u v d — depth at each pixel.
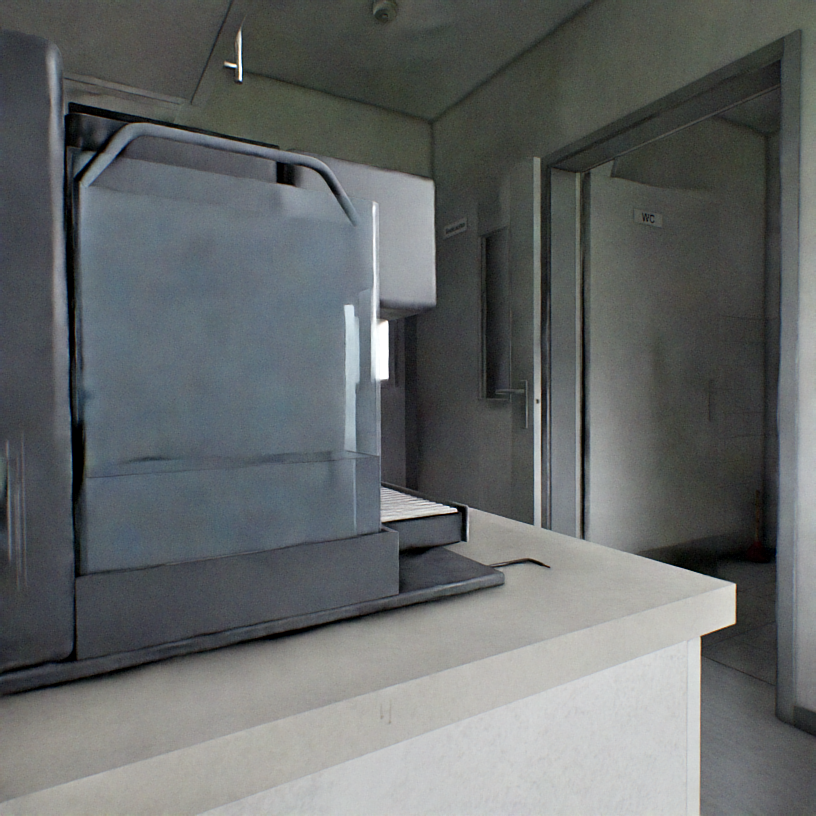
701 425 3.214
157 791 0.251
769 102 3.332
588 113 2.481
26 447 0.292
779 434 1.836
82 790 0.237
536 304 2.604
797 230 1.769
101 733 0.268
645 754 0.417
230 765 0.267
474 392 2.997
